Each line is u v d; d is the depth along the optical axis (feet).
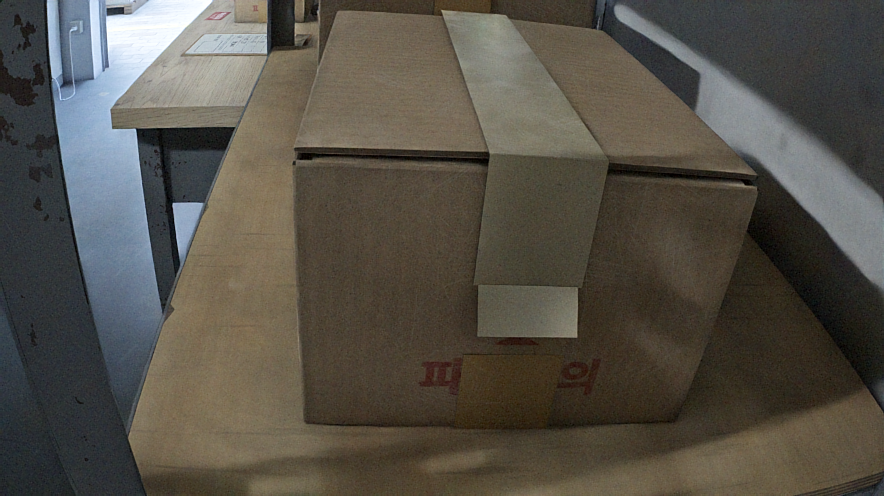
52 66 10.857
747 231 1.934
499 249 0.935
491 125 0.942
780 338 1.401
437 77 1.138
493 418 1.116
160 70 3.672
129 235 7.144
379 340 1.013
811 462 1.079
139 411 1.079
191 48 4.035
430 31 1.421
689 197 0.918
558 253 0.945
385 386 1.063
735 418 1.179
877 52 1.271
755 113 1.867
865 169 1.369
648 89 1.205
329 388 1.059
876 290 1.331
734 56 1.965
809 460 1.084
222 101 3.262
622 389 1.106
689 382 1.114
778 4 1.682
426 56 1.246
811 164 1.598
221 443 1.046
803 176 1.637
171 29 14.961
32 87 0.521
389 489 1.005
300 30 4.544
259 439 1.063
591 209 0.911
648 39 2.616
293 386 1.177
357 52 1.237
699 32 2.184
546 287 0.972
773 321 1.455
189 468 0.992
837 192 1.488
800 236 1.657
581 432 1.136
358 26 1.415
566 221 0.918
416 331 1.008
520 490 1.021
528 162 0.868
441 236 0.925
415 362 1.041
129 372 5.346
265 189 1.790
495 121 0.957
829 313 1.519
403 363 1.040
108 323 5.846
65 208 0.589
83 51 11.359
